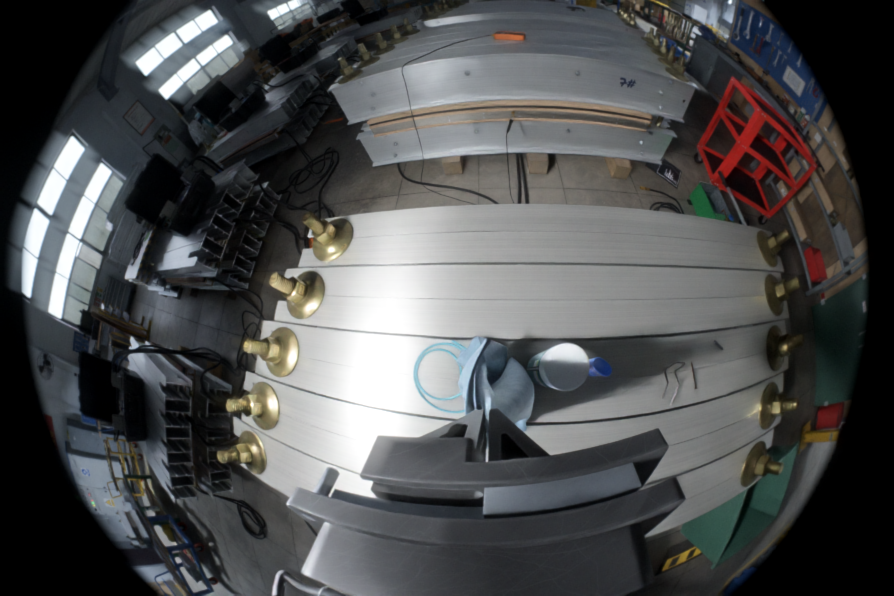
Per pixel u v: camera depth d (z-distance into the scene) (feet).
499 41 2.704
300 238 4.928
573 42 2.480
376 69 2.958
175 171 3.594
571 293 1.590
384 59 3.114
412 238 1.995
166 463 1.712
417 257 1.923
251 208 4.516
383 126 3.794
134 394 2.064
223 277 4.142
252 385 1.825
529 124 3.704
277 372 1.782
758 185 2.688
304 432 1.589
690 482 0.841
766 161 1.639
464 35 3.036
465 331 1.651
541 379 1.027
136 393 2.129
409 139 4.293
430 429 1.462
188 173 3.364
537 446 0.260
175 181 3.674
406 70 2.915
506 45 2.599
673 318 1.344
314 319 1.921
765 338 0.964
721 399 0.999
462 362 1.529
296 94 5.558
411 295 1.821
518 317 1.612
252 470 1.480
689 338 1.258
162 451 1.819
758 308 1.079
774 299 0.975
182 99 9.786
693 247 1.461
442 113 3.507
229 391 3.737
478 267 1.794
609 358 1.384
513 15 3.726
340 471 1.435
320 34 11.056
